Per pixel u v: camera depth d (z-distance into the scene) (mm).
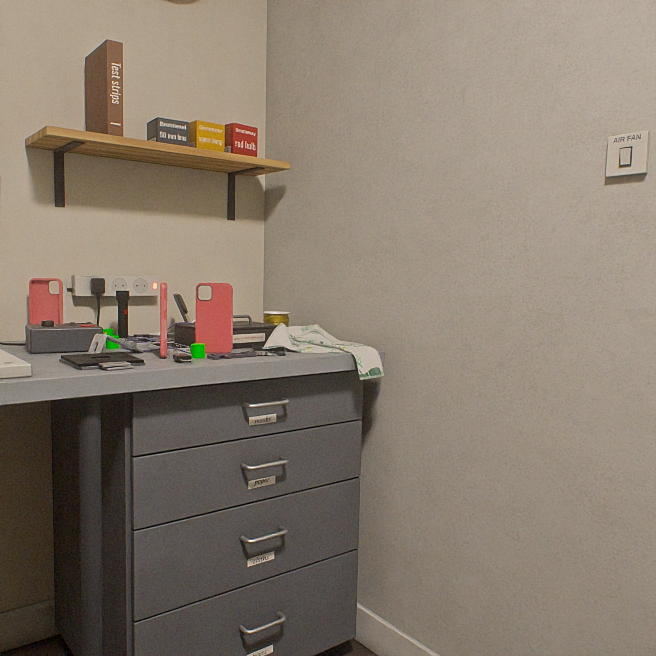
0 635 1618
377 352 1510
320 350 1495
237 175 1936
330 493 1523
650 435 1082
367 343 1645
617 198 1110
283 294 1940
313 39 1772
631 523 1114
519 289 1275
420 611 1532
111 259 1722
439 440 1461
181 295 1857
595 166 1139
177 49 1785
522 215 1263
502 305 1309
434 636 1499
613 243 1119
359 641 1698
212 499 1324
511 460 1307
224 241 1929
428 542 1502
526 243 1258
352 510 1573
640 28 1067
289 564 1465
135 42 1711
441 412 1453
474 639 1404
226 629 1374
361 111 1626
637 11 1070
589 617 1184
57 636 1699
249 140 1791
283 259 1933
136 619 1242
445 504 1455
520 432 1287
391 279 1565
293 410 1433
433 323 1461
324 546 1526
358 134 1639
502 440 1323
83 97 1641
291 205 1888
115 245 1725
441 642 1482
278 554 1443
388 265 1571
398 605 1592
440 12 1407
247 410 1358
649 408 1081
